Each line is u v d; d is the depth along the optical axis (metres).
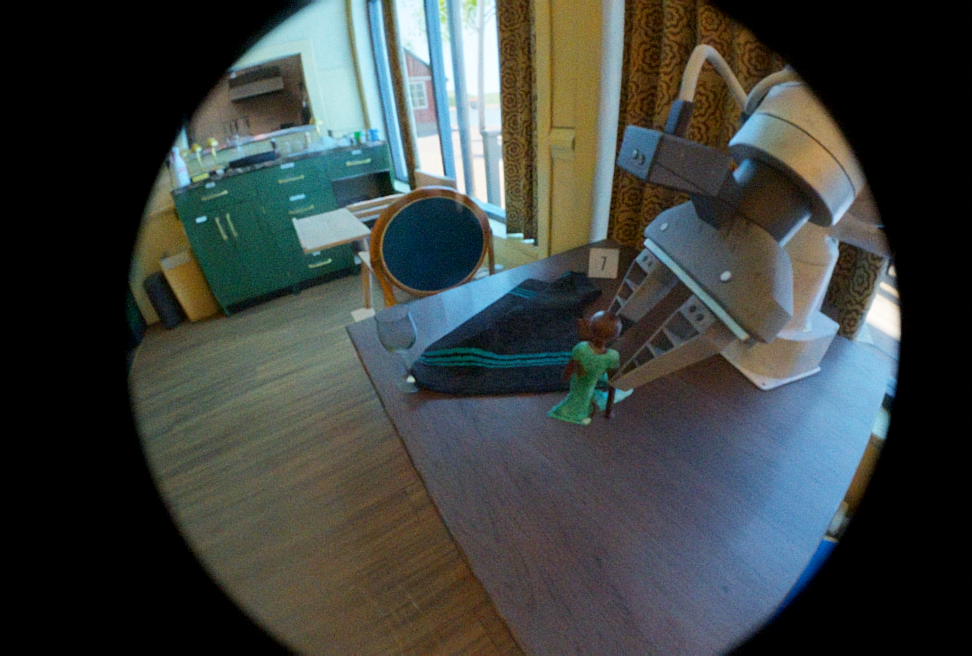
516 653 0.734
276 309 2.201
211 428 1.348
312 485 1.135
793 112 0.142
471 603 0.836
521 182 1.259
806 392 0.428
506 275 0.762
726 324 0.176
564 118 0.930
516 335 0.554
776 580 0.248
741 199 0.171
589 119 0.855
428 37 1.521
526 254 1.348
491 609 0.822
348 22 2.041
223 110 4.261
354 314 1.472
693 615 0.240
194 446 1.263
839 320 0.580
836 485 0.311
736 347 0.470
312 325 2.007
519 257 1.392
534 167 1.161
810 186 0.145
